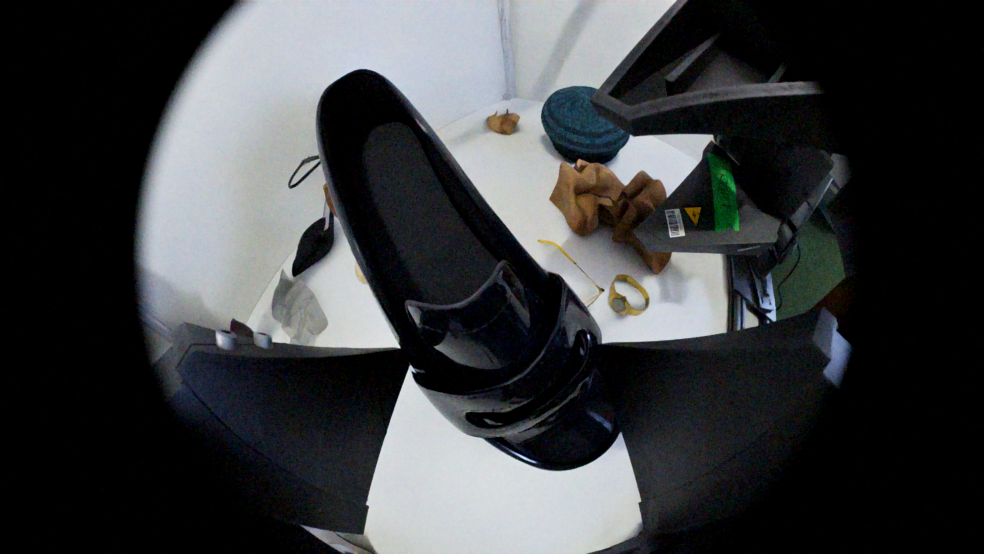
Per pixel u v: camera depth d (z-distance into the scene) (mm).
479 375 58
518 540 82
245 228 229
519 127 586
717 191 69
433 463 162
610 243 322
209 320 128
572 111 361
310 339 251
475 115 682
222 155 108
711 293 245
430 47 410
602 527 75
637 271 289
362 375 54
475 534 91
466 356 54
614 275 289
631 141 542
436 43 413
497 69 668
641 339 231
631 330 241
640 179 324
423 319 52
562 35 474
